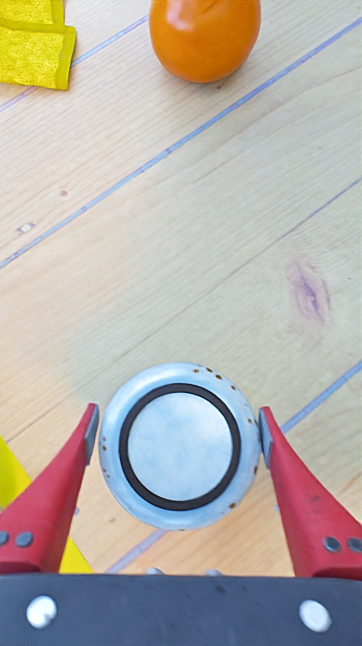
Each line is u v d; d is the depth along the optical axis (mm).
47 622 91
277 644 88
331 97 242
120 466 163
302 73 245
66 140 233
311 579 101
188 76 225
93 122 236
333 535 119
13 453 200
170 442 165
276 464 153
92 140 233
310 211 228
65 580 99
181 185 229
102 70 242
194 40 206
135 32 248
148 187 229
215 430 166
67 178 229
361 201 230
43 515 123
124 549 193
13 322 213
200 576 101
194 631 90
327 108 241
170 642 88
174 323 214
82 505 196
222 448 165
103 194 227
